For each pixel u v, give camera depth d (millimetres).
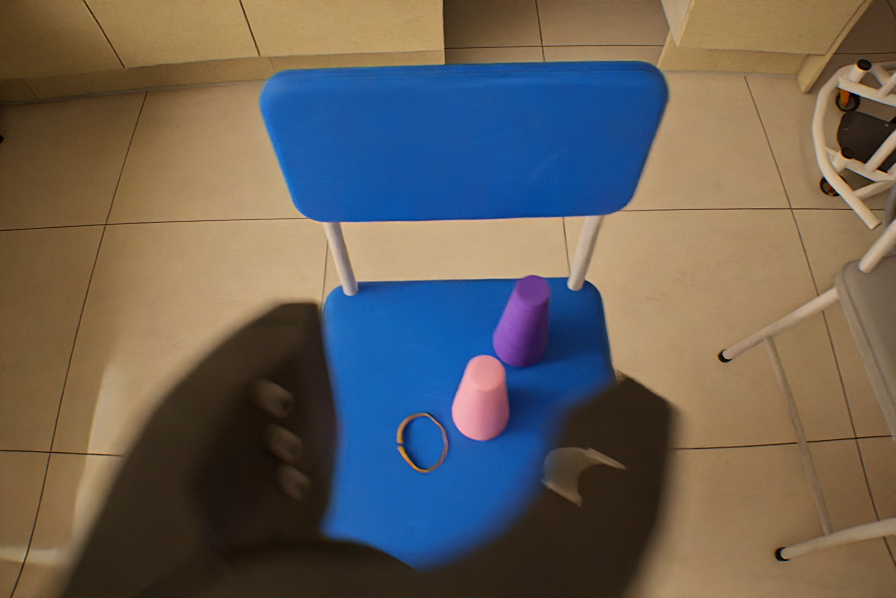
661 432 117
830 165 1369
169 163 1557
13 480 1188
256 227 1459
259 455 128
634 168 615
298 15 1399
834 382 1246
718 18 1404
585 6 1795
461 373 801
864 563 1079
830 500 1135
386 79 527
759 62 1609
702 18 1406
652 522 96
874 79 1654
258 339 134
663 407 124
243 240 1442
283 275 1396
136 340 1330
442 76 526
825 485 1149
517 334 724
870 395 1229
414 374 800
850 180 1487
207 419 109
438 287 859
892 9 1784
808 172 1499
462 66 532
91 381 1287
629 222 1440
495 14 1784
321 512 168
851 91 1506
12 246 1456
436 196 647
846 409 1218
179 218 1476
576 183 632
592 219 721
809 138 1551
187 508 94
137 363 1305
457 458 750
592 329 824
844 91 1533
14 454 1213
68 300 1380
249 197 1500
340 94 534
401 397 787
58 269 1420
